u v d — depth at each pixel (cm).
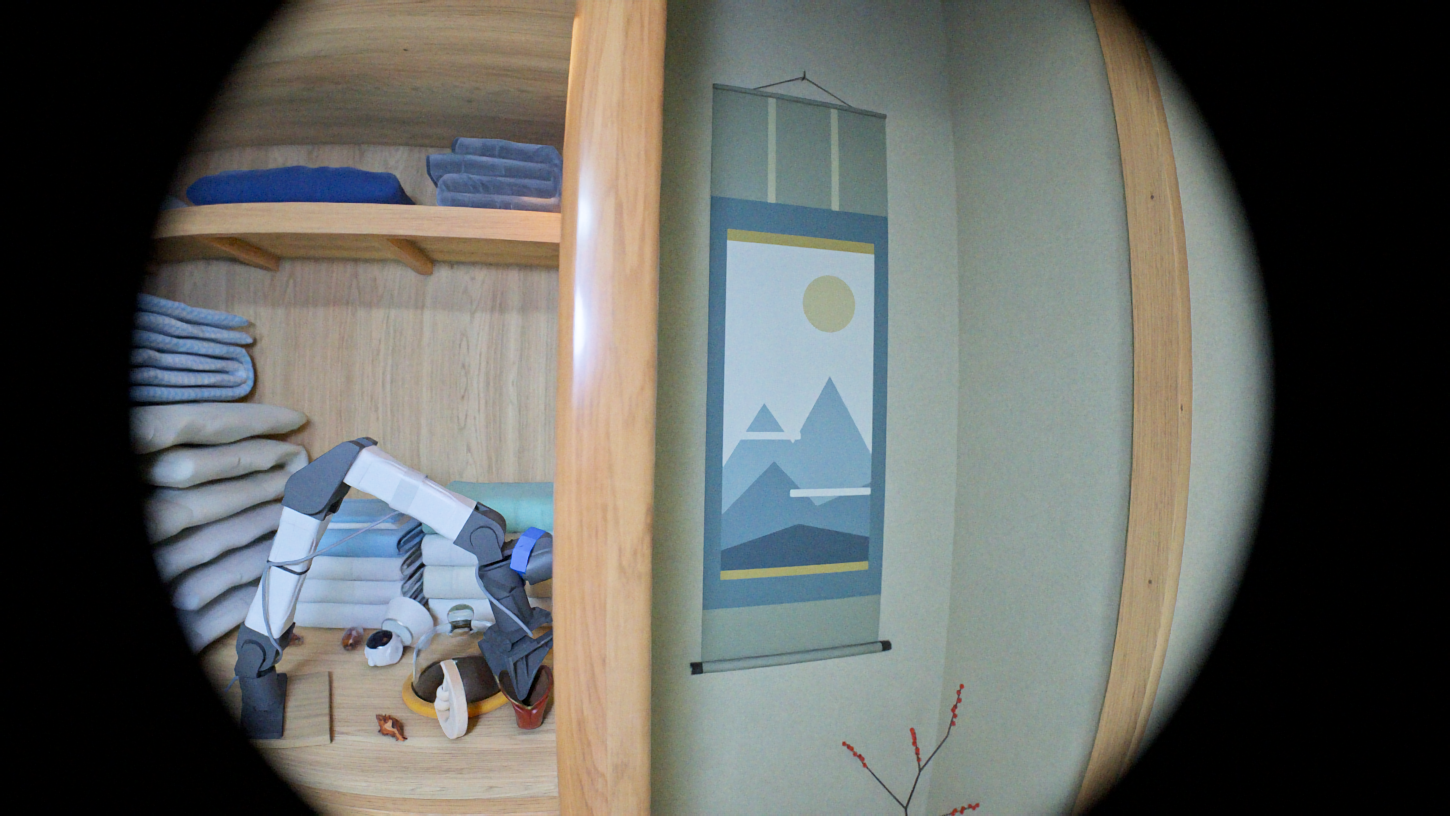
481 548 71.1
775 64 112.1
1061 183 91.1
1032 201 98.6
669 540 105.9
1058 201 92.1
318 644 88.6
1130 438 77.6
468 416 131.5
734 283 108.8
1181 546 66.7
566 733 46.9
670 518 106.0
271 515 102.7
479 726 70.4
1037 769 88.1
